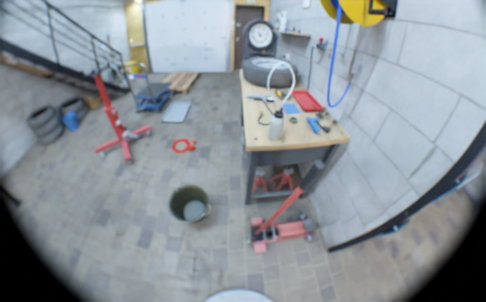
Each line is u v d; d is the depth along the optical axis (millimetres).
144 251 548
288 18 1775
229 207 1018
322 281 416
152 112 2225
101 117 1892
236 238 777
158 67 4125
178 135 1802
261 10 3844
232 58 4228
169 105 2477
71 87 1816
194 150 1595
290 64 1406
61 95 1558
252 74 1245
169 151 1529
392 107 451
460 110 151
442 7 169
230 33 3882
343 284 349
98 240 462
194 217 896
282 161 823
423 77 298
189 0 3321
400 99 409
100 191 847
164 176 1215
